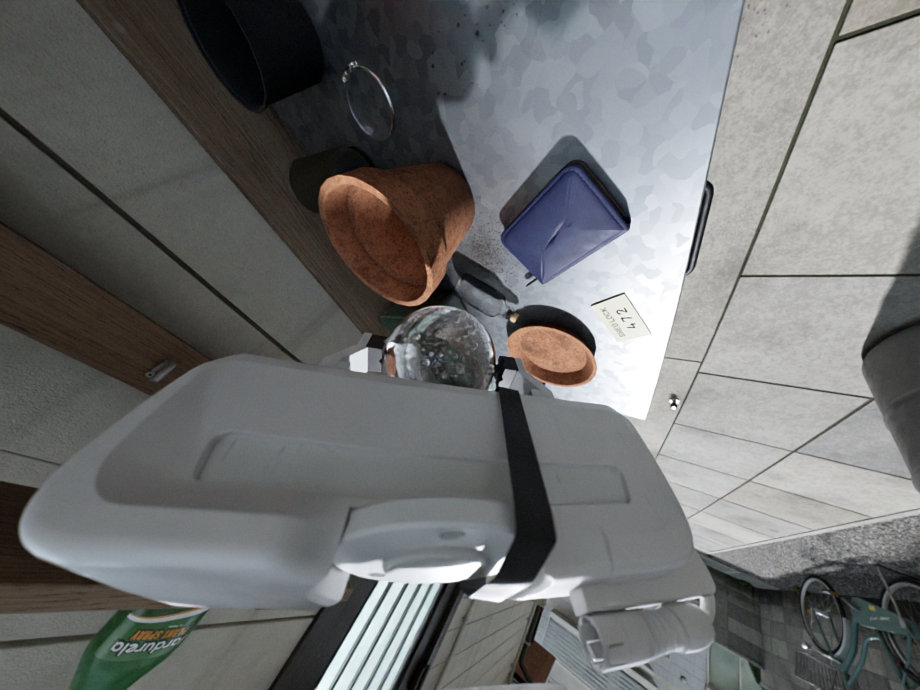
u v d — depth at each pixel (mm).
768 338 901
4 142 193
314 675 546
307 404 83
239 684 407
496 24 155
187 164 291
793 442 1187
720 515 2237
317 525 52
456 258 355
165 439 59
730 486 1786
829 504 1381
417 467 77
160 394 67
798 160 555
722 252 786
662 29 125
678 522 78
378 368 143
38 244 216
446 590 1023
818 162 540
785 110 511
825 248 640
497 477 81
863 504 1236
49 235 220
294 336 432
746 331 928
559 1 135
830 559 1838
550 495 80
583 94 162
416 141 249
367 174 177
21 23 189
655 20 123
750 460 1459
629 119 160
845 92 453
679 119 148
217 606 61
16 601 138
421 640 919
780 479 1442
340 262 413
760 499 1712
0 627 217
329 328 483
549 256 252
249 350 379
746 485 1673
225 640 384
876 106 445
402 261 299
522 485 66
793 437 1165
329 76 236
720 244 773
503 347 468
